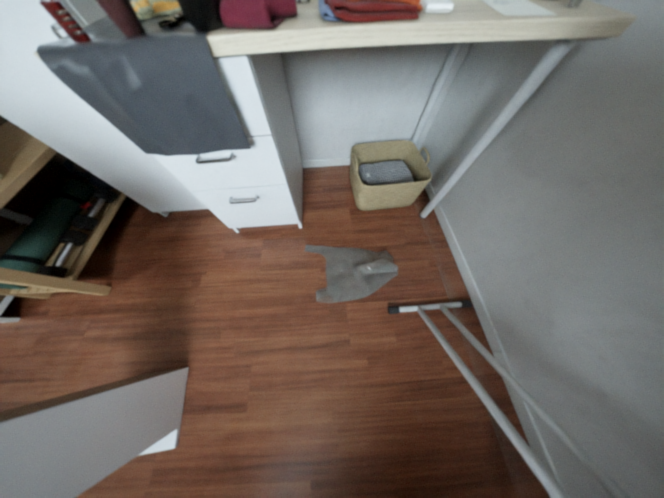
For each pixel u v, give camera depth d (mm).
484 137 570
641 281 351
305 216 1037
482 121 688
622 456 384
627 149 357
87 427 393
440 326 751
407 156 1051
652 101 324
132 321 792
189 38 302
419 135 986
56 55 303
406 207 1048
